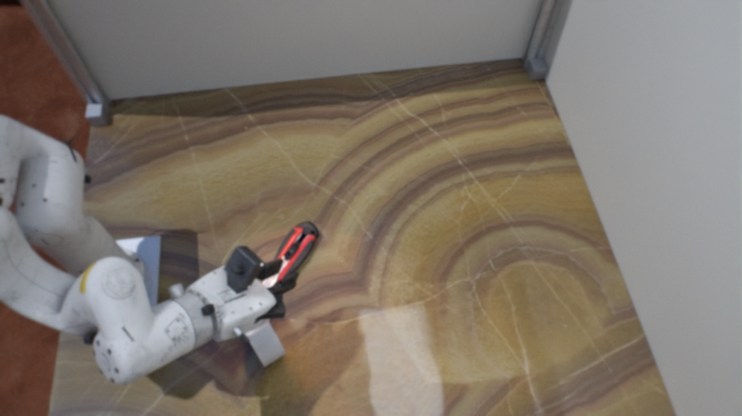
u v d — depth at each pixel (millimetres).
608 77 1096
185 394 1012
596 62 1136
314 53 1334
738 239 789
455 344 1061
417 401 1008
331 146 1298
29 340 1998
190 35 1237
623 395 1014
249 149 1293
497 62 1437
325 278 1130
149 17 1181
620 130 1075
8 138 822
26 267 699
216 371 1034
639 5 962
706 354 890
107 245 988
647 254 1031
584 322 1084
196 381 1024
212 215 1203
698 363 914
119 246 1052
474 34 1353
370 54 1362
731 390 839
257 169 1264
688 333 933
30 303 699
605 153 1145
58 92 2600
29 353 1974
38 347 1985
